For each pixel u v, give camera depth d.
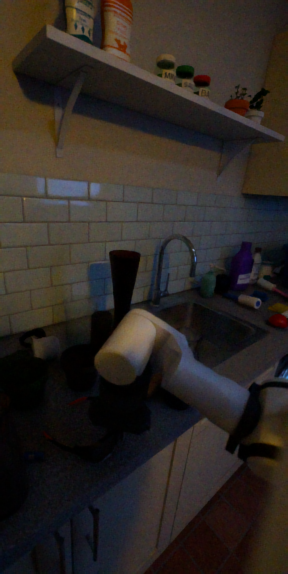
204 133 1.155
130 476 0.634
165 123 1.025
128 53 0.704
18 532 0.399
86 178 0.896
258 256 1.632
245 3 1.079
